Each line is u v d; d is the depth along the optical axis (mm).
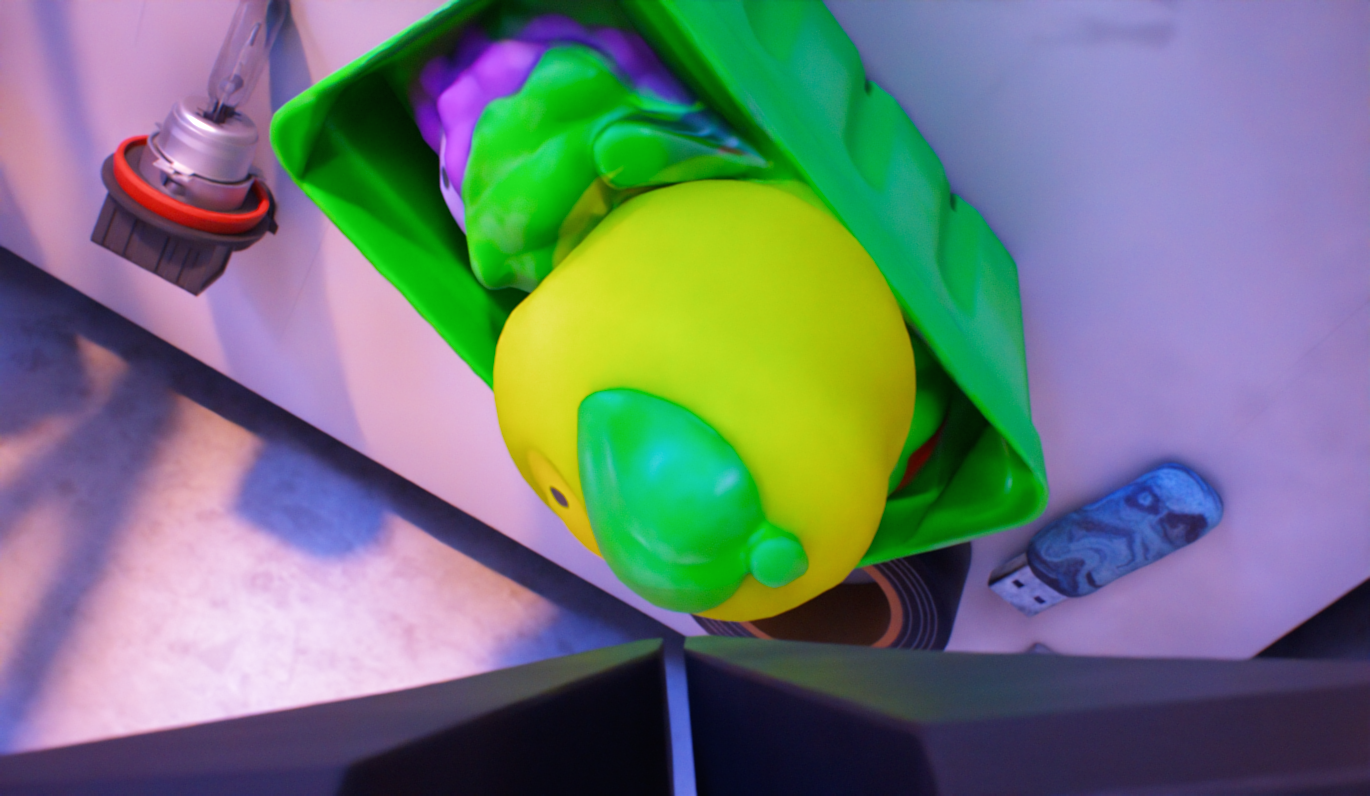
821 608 372
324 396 388
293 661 389
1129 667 72
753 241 216
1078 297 302
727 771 103
